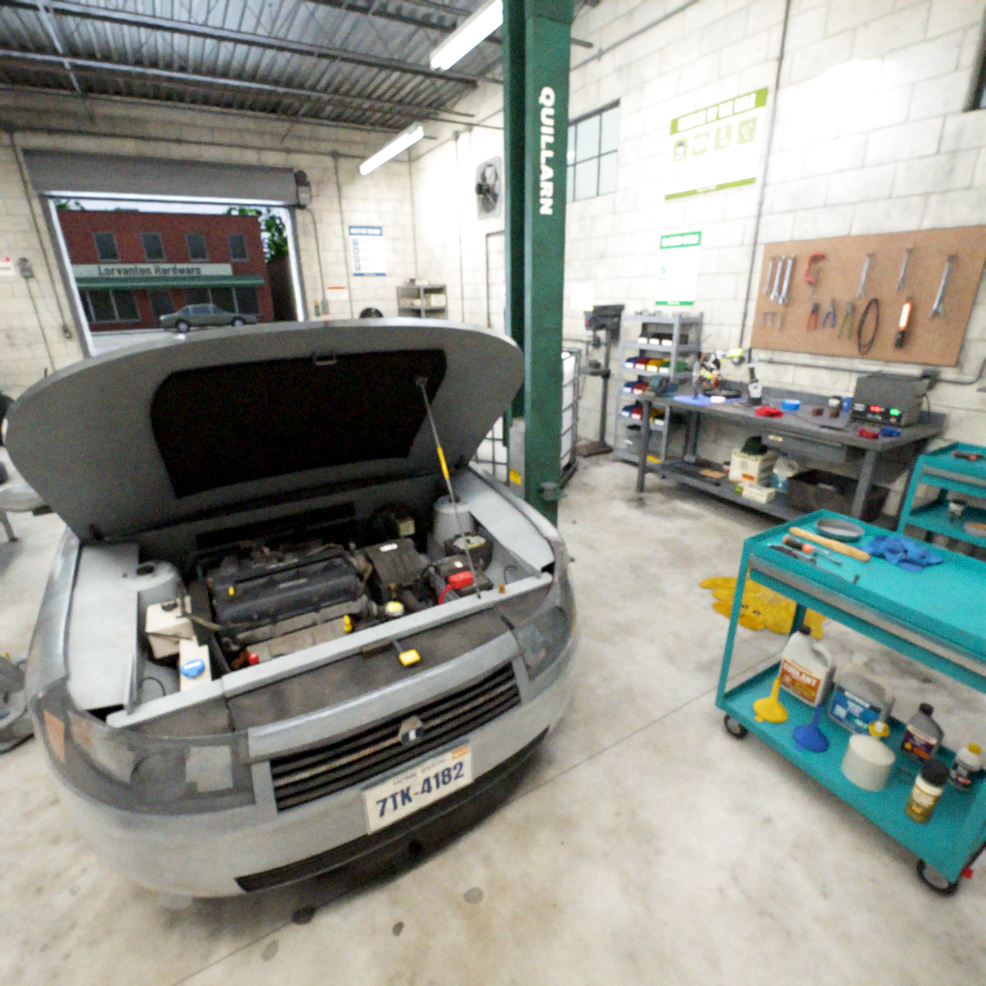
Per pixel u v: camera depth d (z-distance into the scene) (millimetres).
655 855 1651
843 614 1553
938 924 1439
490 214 7044
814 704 2036
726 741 2062
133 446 1477
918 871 1544
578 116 5351
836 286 3540
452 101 7325
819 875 1577
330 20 5107
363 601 1758
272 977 1367
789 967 1361
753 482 4020
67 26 5085
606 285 5457
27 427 1181
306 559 1828
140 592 1636
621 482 4851
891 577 1612
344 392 1659
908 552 1687
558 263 2815
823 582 1590
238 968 1386
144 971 1380
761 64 3681
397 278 9371
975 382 3014
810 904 1502
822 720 1980
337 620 1703
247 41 5460
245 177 7410
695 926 1459
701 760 1982
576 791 1873
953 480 2593
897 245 3191
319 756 1238
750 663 2488
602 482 4862
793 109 3562
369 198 8729
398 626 1542
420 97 7236
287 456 1941
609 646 2633
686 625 2781
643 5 4399
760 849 1658
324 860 1340
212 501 1969
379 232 8970
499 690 1473
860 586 1497
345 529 2271
